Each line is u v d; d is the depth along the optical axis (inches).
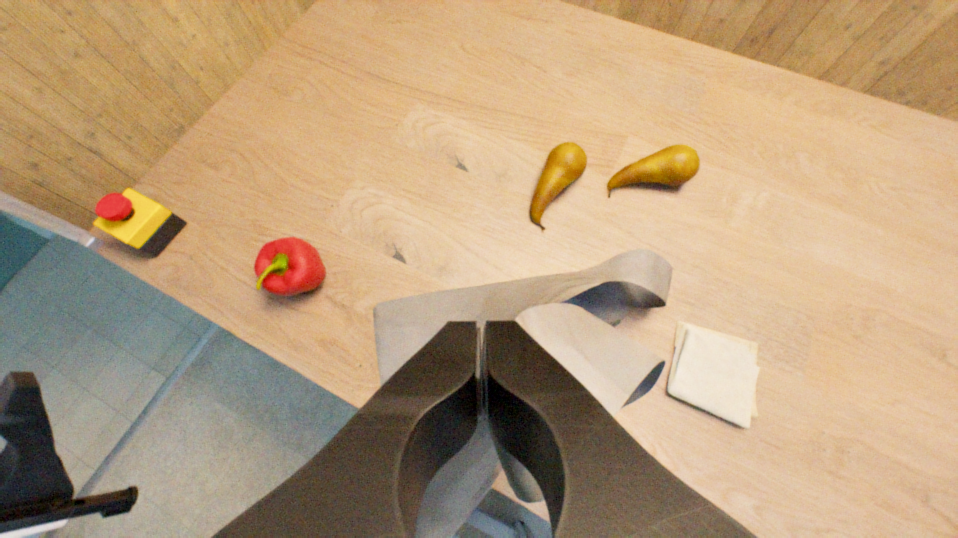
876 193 22.69
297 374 47.75
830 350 19.39
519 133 25.08
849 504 16.90
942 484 17.09
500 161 24.29
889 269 20.90
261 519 2.30
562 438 2.77
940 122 24.49
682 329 19.67
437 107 26.10
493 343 3.79
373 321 20.60
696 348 19.14
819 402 18.49
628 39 28.03
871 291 20.47
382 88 26.89
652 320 20.21
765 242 21.70
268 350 20.17
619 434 2.79
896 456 17.54
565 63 27.31
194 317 50.91
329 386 19.40
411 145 24.96
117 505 9.47
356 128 25.61
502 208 23.00
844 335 19.65
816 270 21.00
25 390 7.42
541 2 29.80
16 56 17.57
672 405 18.62
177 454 44.70
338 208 23.32
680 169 21.27
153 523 42.15
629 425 18.34
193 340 49.74
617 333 6.61
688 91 26.03
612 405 4.99
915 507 16.79
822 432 18.00
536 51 27.83
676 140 24.52
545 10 29.45
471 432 3.74
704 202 22.78
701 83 26.26
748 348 19.30
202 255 22.37
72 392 47.68
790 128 24.63
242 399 46.81
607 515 2.27
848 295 20.42
